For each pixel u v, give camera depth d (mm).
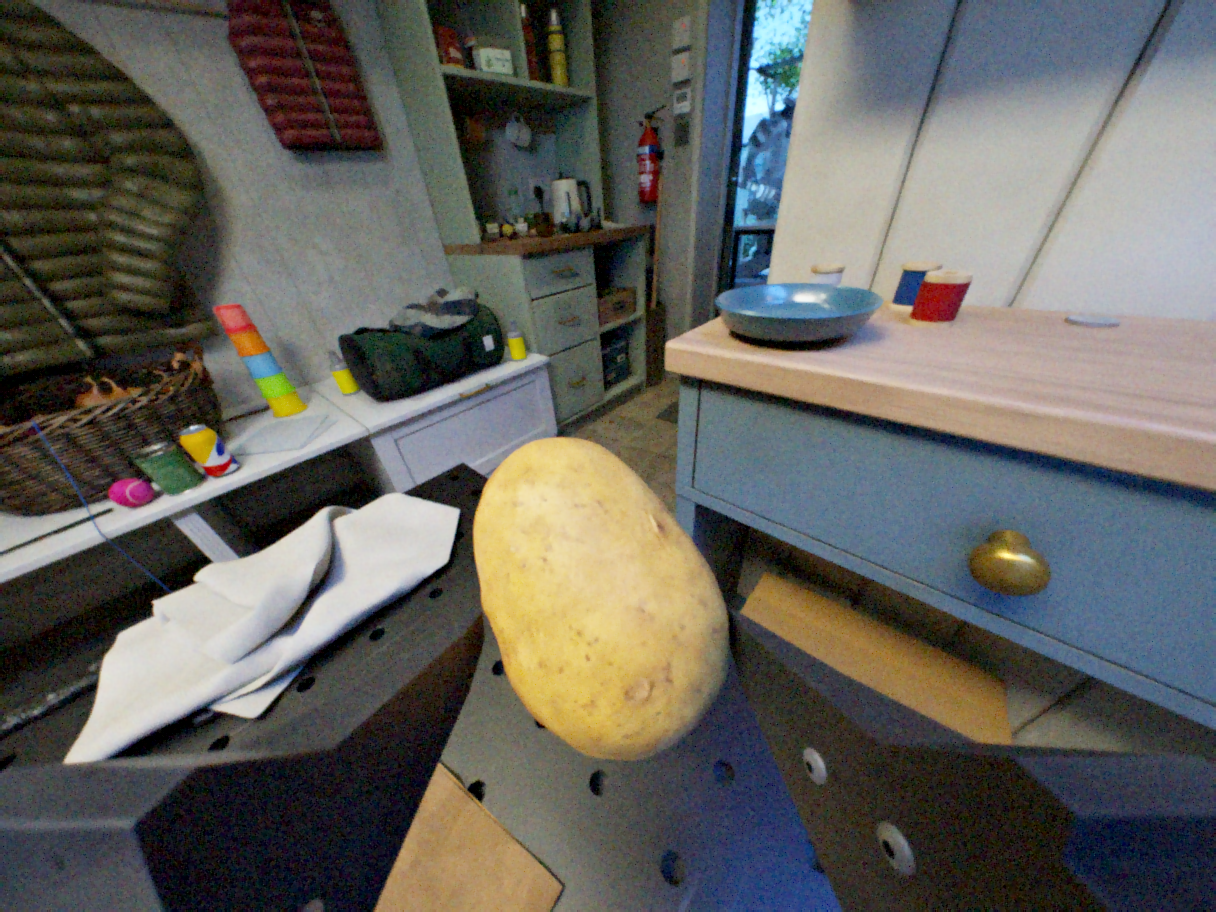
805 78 299
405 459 1308
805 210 339
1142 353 198
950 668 414
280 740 62
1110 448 155
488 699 263
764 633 100
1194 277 229
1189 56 200
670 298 2303
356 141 1314
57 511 897
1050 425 164
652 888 185
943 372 197
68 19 916
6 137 873
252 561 362
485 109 1637
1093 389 171
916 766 55
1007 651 403
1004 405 171
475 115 1616
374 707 71
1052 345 216
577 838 201
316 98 1209
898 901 58
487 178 1756
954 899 50
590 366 1910
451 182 1470
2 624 1138
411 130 1481
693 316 2273
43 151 916
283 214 1300
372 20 1302
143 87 1022
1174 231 226
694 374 272
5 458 769
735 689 256
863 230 319
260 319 1347
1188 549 161
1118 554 176
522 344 1531
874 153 293
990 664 421
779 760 89
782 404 250
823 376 215
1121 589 181
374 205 1479
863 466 234
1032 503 188
